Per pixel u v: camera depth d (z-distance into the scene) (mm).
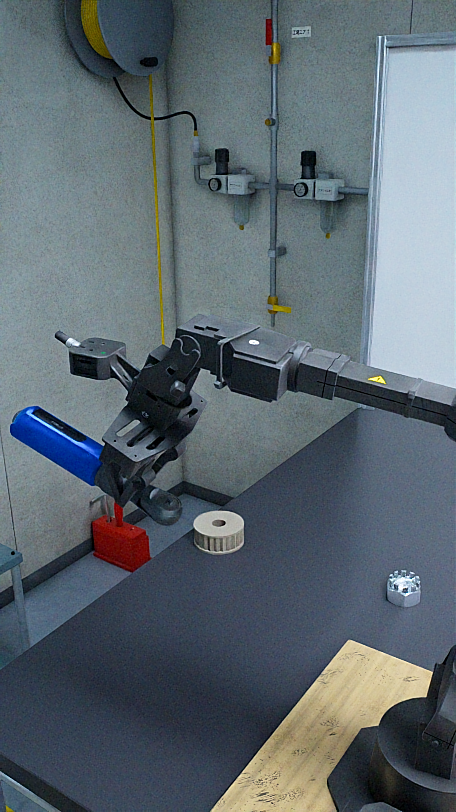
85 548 2883
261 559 1242
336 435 1692
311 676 989
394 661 996
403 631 1069
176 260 2954
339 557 1243
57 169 2404
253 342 672
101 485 819
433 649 1033
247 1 2446
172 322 3030
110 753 877
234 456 3097
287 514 1375
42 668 1010
